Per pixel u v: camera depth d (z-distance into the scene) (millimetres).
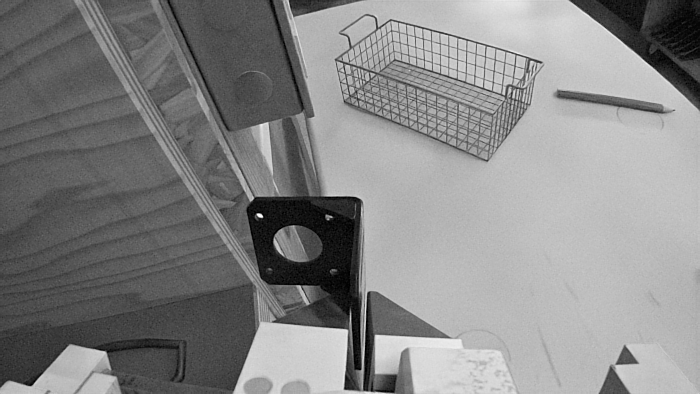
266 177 343
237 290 302
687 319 313
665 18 1603
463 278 387
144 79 192
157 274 275
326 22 772
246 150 290
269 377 85
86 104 173
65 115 174
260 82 225
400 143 520
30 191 200
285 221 180
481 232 416
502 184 452
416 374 76
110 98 174
